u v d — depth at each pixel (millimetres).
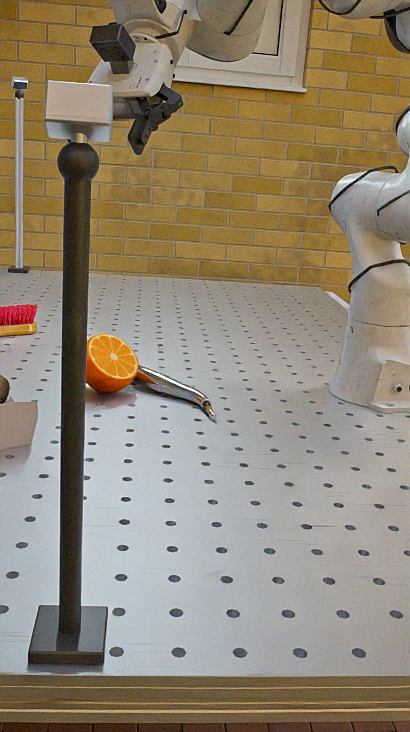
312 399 1174
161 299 1860
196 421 1038
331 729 1581
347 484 872
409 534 763
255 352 1428
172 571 662
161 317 1661
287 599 633
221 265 2986
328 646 575
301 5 2719
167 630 579
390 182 1083
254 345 1480
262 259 2994
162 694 535
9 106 2705
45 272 2111
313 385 1248
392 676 547
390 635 594
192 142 2814
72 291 461
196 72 2777
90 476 839
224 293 2007
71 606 539
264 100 2788
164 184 2856
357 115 2840
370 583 667
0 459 864
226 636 578
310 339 1568
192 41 954
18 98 1935
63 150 434
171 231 2920
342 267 3039
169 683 531
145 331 1523
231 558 692
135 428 994
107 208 2865
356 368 1163
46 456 883
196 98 2762
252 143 2837
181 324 1609
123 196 2856
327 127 2845
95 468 861
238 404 1123
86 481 826
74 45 2658
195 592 633
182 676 530
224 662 547
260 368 1323
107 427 989
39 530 713
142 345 1413
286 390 1209
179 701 551
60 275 2082
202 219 2916
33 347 1341
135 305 1765
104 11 2630
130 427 996
